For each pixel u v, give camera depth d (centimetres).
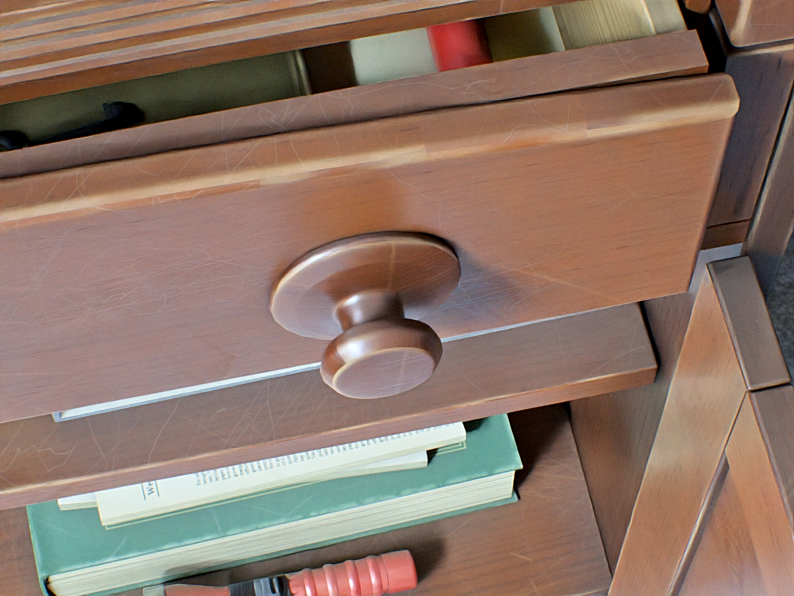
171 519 98.9
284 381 81.0
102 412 80.2
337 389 55.3
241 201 51.0
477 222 54.8
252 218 51.9
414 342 54.0
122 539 98.4
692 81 52.8
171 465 79.5
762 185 62.0
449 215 54.1
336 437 80.5
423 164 51.4
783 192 62.4
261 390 80.8
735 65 55.0
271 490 99.7
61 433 79.8
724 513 71.1
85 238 50.9
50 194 49.8
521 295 59.5
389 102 52.2
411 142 51.1
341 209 52.5
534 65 52.9
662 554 81.3
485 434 101.3
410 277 55.3
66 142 51.6
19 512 104.4
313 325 56.8
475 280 58.0
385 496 99.6
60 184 50.0
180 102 64.0
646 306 82.6
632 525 86.8
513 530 104.0
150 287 54.1
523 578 102.6
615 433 94.7
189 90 64.3
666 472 77.7
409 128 51.3
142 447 79.5
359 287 55.0
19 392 58.0
